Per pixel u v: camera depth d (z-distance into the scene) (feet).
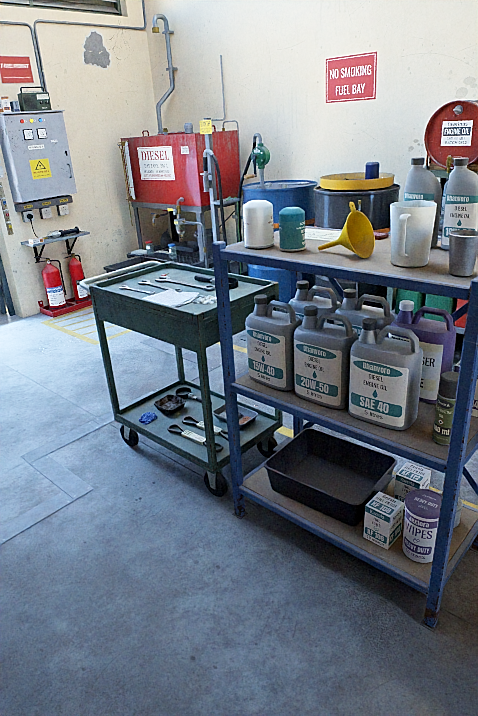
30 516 7.083
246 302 6.465
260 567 6.040
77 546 6.529
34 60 13.430
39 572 6.165
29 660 5.103
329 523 5.904
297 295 6.125
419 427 4.897
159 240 18.041
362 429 4.934
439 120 9.481
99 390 10.477
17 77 13.215
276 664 4.922
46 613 5.616
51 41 13.624
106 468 8.026
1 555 6.454
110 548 6.466
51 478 7.852
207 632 5.292
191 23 14.366
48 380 11.060
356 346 4.835
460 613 5.283
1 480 7.899
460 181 4.415
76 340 13.105
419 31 10.481
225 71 14.174
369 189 11.079
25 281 14.805
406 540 5.299
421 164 4.654
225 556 6.231
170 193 14.353
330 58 11.989
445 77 10.470
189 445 7.382
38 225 14.677
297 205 11.962
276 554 6.208
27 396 10.436
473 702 4.448
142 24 15.466
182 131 16.104
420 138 11.266
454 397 4.387
